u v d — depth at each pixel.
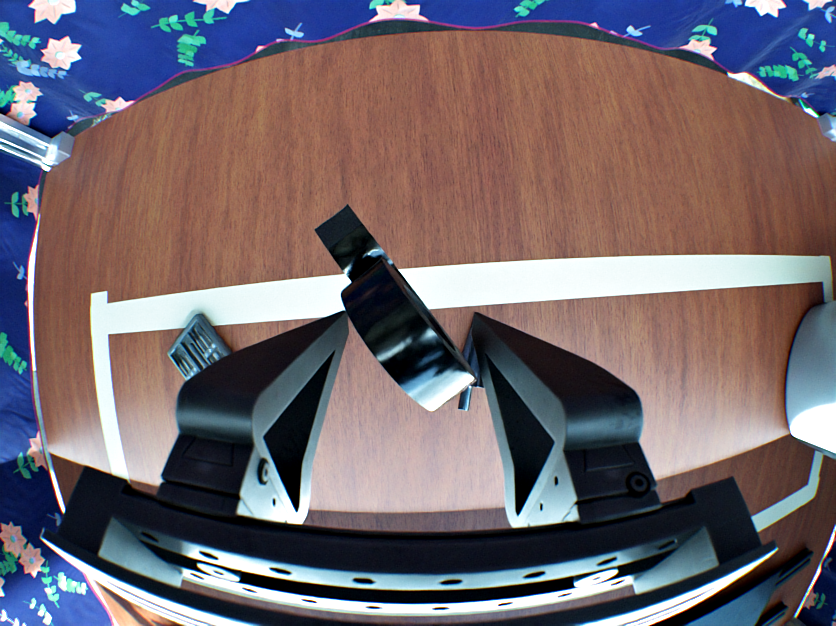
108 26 0.224
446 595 0.068
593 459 0.070
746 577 0.330
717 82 0.352
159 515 0.054
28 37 0.144
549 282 0.356
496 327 0.125
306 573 0.054
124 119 0.382
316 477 0.360
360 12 0.344
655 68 0.356
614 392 0.076
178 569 0.067
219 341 0.355
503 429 0.111
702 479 0.343
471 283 0.358
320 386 0.119
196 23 0.279
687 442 0.345
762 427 0.340
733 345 0.345
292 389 0.092
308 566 0.052
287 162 0.368
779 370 0.340
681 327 0.349
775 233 0.345
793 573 0.294
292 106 0.370
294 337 0.109
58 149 0.354
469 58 0.364
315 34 0.355
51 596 0.255
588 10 0.330
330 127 0.368
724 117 0.351
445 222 0.361
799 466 0.333
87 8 0.176
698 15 0.265
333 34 0.364
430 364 0.120
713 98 0.352
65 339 0.377
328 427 0.360
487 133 0.361
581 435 0.071
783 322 0.342
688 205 0.351
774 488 0.335
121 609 0.367
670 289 0.350
